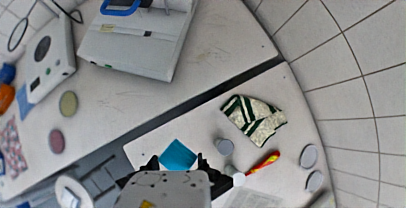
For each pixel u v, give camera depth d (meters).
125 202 0.104
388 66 0.142
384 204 0.163
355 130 0.284
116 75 0.398
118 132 0.380
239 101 0.411
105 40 0.307
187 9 0.327
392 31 0.105
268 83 0.443
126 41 0.312
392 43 0.115
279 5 0.359
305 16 0.301
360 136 0.268
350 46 0.221
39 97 0.326
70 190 0.551
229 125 0.415
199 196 0.119
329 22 0.244
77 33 0.397
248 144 0.414
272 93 0.441
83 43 0.300
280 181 0.409
